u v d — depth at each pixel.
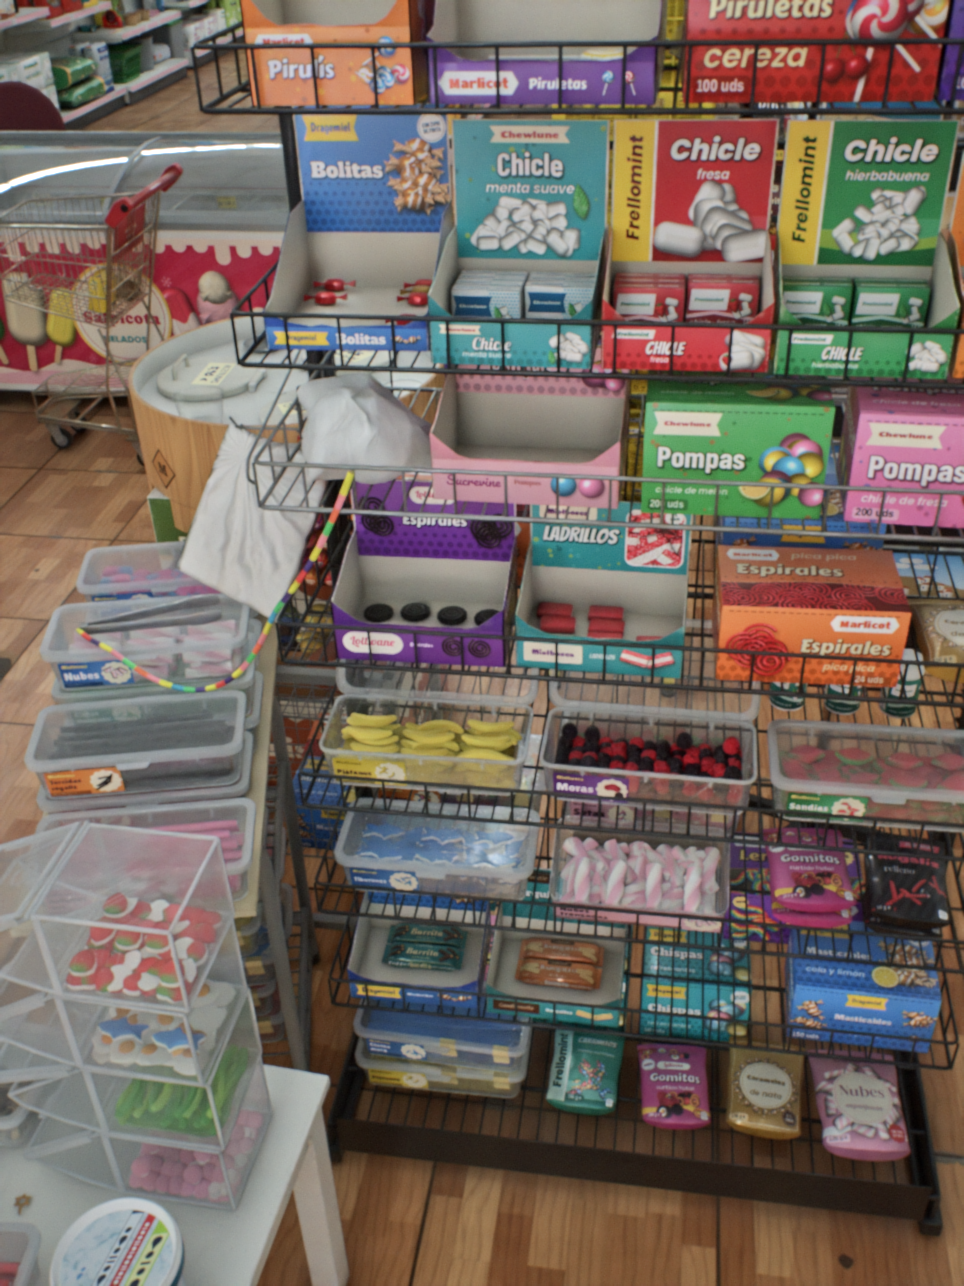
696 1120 1.901
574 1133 2.024
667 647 1.366
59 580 3.553
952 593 1.952
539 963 1.825
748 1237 1.870
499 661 1.427
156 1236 1.279
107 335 3.906
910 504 1.252
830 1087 1.911
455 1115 2.058
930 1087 2.078
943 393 1.242
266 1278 1.839
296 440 2.131
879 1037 1.668
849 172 1.212
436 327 1.211
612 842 1.709
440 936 1.872
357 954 1.832
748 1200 1.919
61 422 4.186
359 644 1.441
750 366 1.187
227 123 8.808
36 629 3.340
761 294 1.280
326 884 1.663
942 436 1.206
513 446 1.444
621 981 1.738
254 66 1.088
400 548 1.515
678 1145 2.001
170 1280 1.236
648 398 1.241
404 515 1.321
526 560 1.449
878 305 1.244
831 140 1.198
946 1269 1.821
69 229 4.084
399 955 1.843
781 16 1.023
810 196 1.229
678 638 1.374
